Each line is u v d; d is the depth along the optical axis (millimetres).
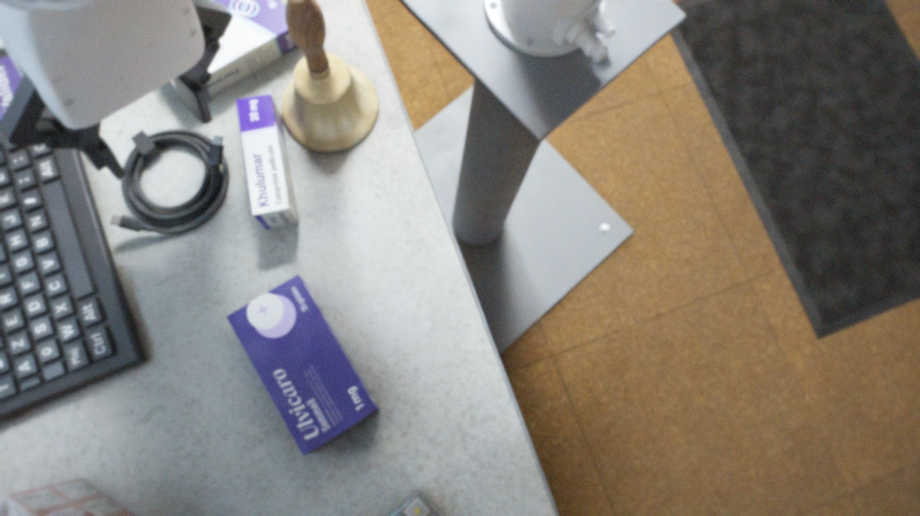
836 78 1599
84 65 346
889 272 1484
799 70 1601
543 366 1413
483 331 507
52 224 503
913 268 1488
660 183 1522
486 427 490
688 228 1499
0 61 526
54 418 480
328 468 479
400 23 1599
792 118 1569
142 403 485
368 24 567
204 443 480
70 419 481
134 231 503
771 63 1602
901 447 1396
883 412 1413
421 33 1595
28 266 490
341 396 460
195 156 533
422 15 663
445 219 528
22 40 318
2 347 477
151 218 516
